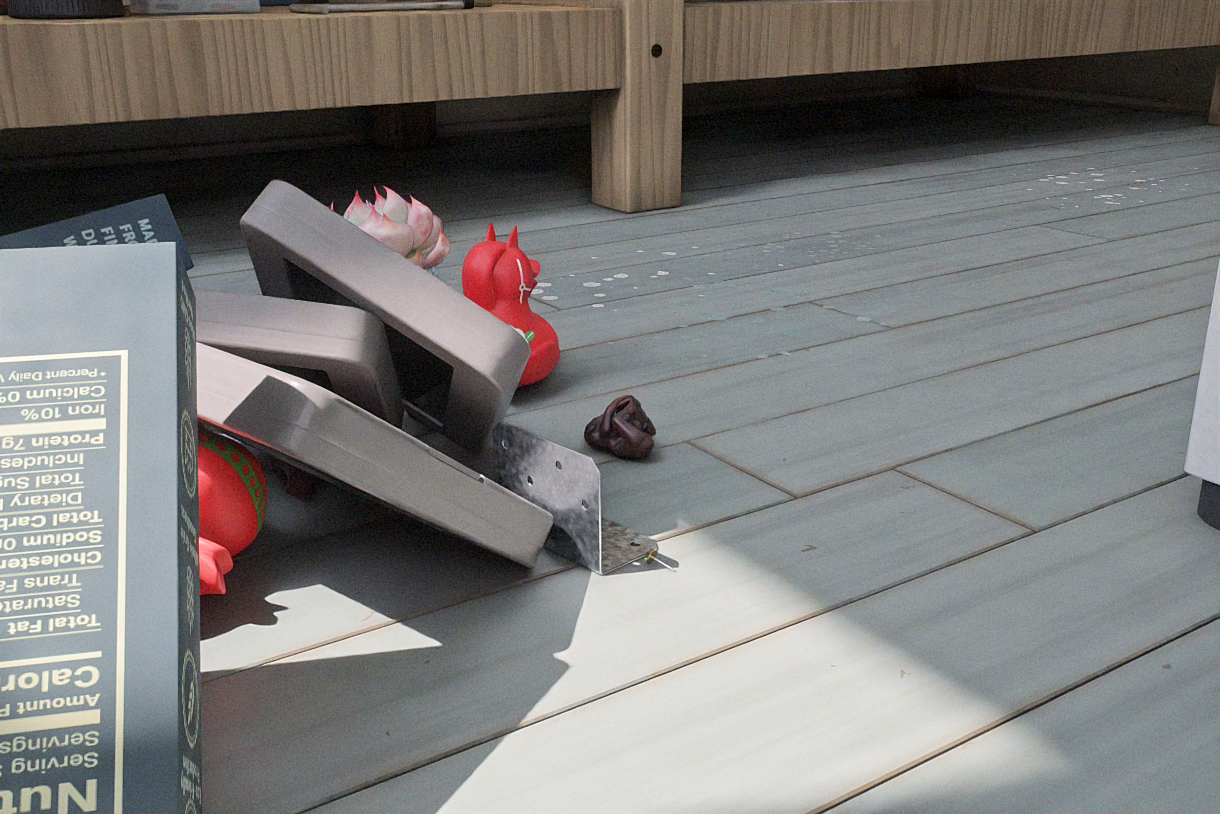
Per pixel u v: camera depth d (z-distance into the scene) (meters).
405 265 0.495
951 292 0.937
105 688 0.305
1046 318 0.866
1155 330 0.835
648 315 0.880
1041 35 1.526
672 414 0.686
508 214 1.247
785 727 0.402
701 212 1.252
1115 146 1.678
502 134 1.851
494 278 0.695
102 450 0.329
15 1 0.975
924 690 0.422
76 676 0.305
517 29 1.124
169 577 0.318
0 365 0.335
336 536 0.540
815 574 0.503
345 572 0.508
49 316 0.343
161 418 0.335
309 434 0.393
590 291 0.947
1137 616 0.470
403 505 0.432
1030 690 0.422
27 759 0.296
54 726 0.300
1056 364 0.766
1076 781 0.375
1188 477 0.596
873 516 0.556
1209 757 0.387
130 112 0.960
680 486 0.590
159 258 0.355
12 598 0.311
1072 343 0.808
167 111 0.975
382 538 0.538
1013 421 0.671
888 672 0.433
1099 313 0.878
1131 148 1.660
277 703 0.418
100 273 0.350
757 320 0.862
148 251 0.355
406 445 0.426
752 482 0.594
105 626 0.311
